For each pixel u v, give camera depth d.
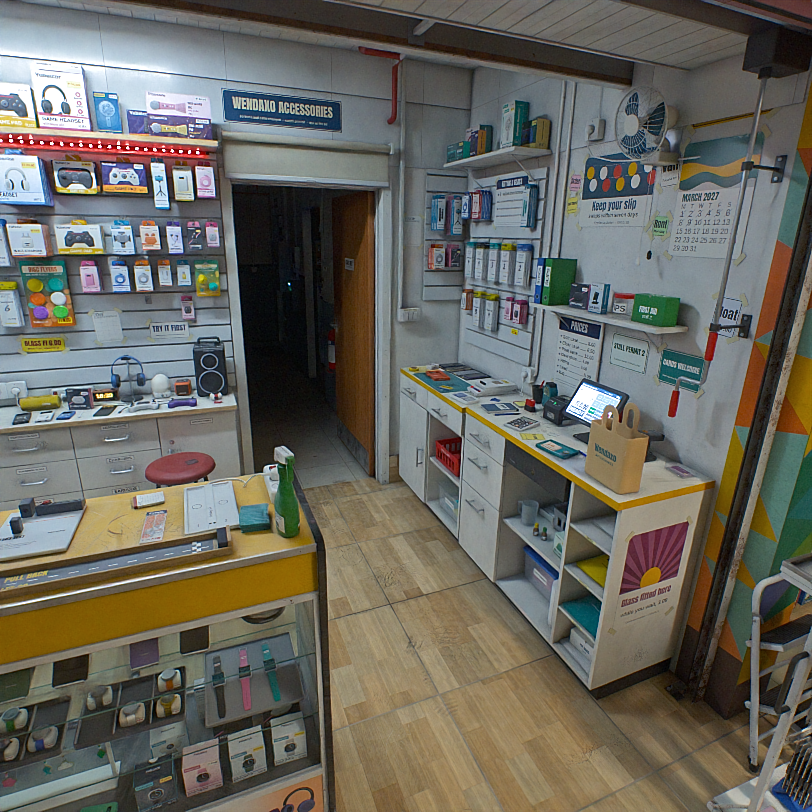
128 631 1.110
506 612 2.499
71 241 2.479
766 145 1.598
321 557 1.222
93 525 1.276
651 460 2.036
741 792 1.579
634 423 1.790
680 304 1.952
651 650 2.063
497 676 2.130
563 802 1.648
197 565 1.133
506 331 3.051
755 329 1.694
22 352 2.650
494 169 3.026
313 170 2.920
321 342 6.914
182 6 1.418
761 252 1.649
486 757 1.792
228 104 2.691
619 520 1.742
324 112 2.882
